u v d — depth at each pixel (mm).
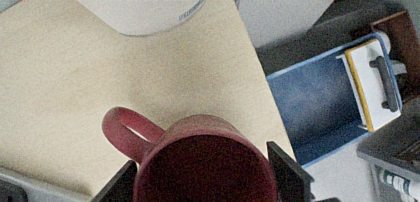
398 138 956
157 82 246
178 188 245
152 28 209
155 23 198
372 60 759
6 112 241
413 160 824
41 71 241
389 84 704
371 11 1045
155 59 245
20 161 243
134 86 245
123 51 244
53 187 237
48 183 242
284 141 251
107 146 246
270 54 1033
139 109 246
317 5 704
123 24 185
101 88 244
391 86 705
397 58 1029
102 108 245
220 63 247
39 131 243
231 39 247
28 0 239
